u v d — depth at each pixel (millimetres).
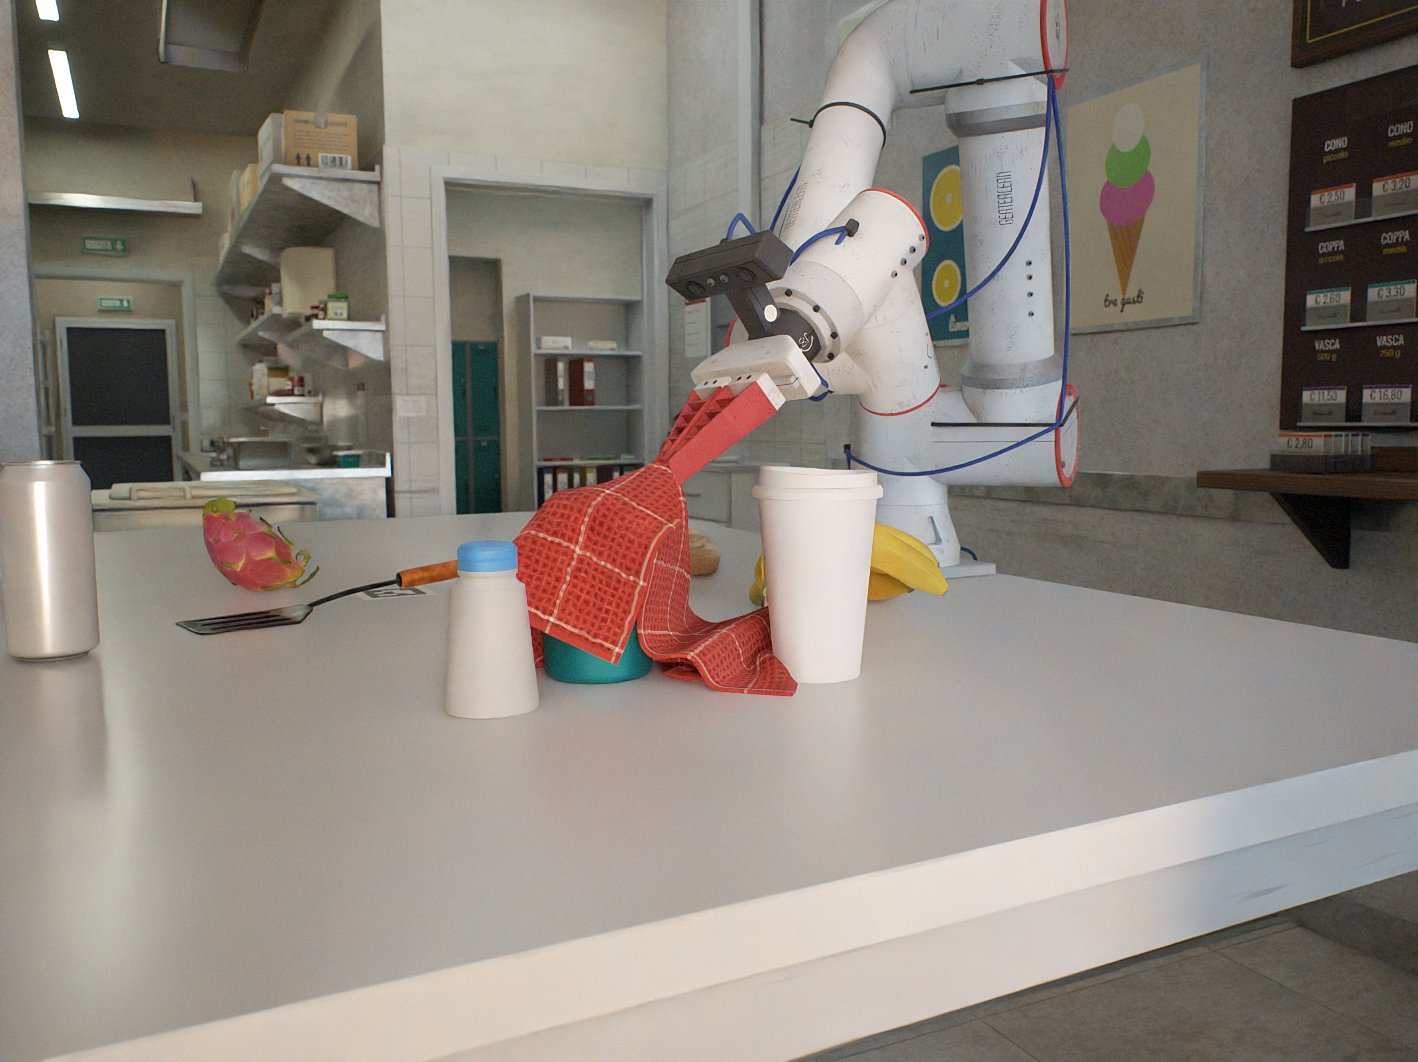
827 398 4130
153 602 1227
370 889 472
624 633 816
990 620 1079
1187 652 927
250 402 7433
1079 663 890
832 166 1161
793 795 585
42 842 527
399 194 4757
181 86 7231
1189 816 570
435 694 806
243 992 387
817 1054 2016
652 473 858
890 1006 506
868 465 1356
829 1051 2026
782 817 553
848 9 3890
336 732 710
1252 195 2530
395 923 440
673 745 676
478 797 585
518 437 7846
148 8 5863
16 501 902
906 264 981
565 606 815
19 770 637
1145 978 2279
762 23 4436
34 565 908
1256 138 2514
